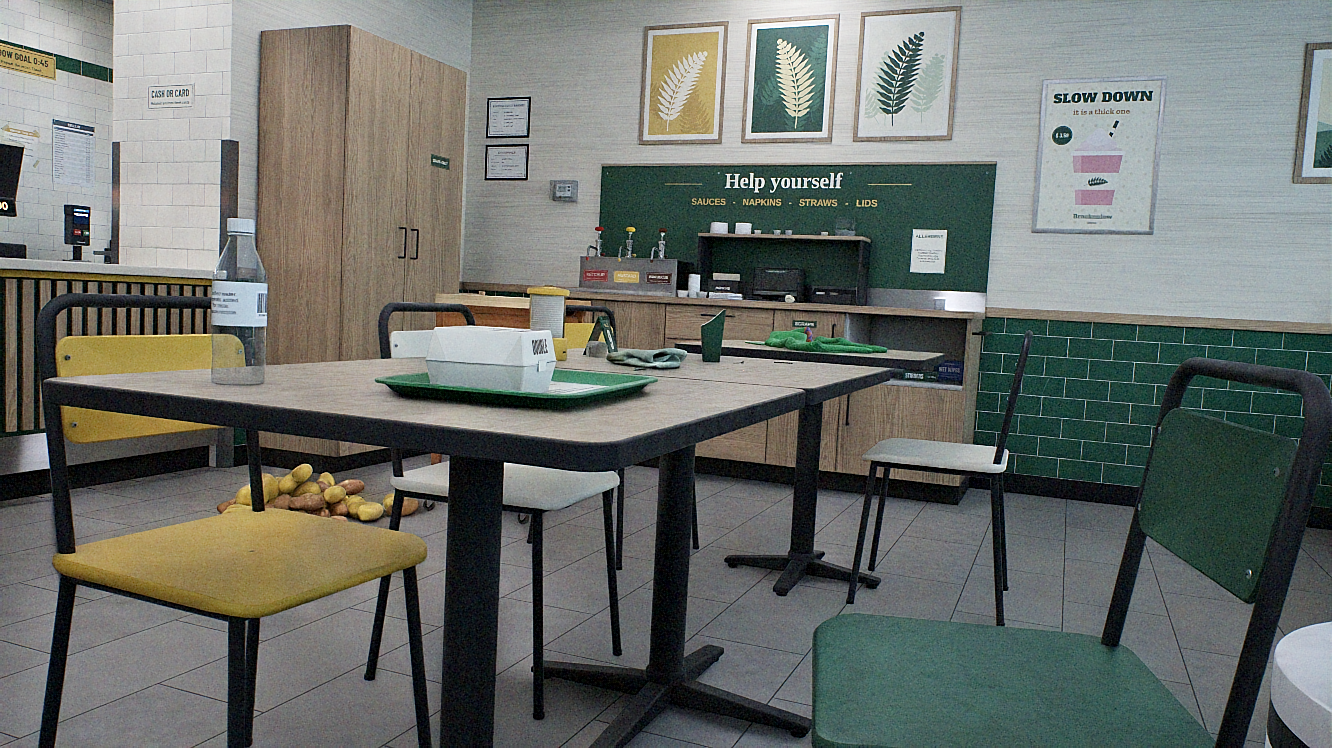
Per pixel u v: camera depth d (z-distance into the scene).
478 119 6.017
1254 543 0.946
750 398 1.365
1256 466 0.986
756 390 1.497
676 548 2.063
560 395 1.094
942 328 4.983
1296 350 4.406
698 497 4.387
